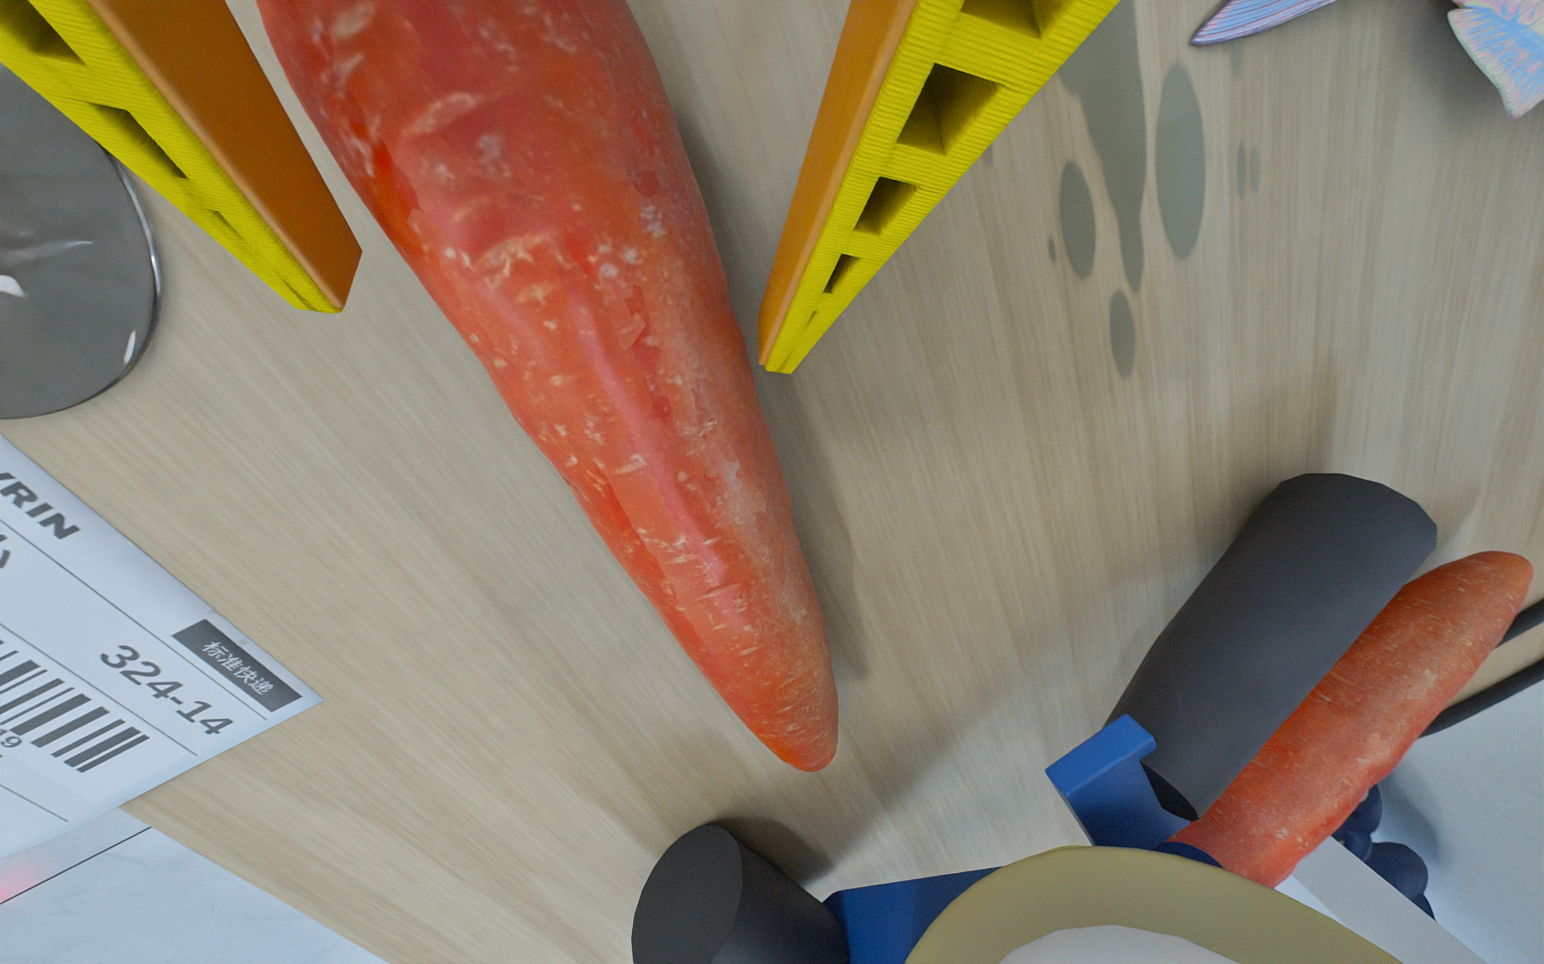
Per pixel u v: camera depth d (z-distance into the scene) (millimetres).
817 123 53
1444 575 170
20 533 88
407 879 134
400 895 136
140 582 94
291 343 86
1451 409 157
